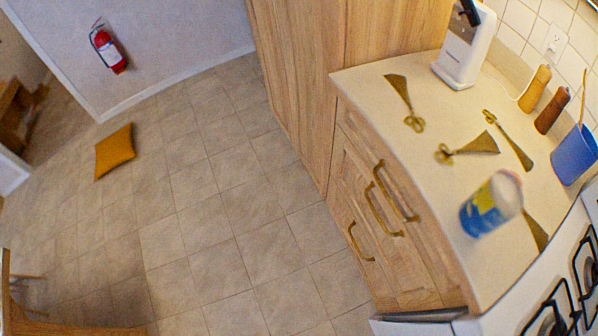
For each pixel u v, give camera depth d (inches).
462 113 16.99
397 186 20.75
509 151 14.43
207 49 78.28
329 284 47.10
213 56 81.63
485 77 18.23
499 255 11.82
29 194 81.58
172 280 53.89
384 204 24.56
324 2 16.91
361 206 31.44
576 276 7.67
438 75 19.34
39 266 64.25
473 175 14.62
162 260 56.43
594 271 6.25
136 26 61.05
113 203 67.01
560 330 6.39
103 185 71.10
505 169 13.99
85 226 66.05
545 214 11.34
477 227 11.77
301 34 24.89
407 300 25.67
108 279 57.13
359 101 19.48
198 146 68.66
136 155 72.97
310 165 49.74
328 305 45.43
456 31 14.06
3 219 81.32
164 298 52.43
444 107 17.62
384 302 34.30
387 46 20.13
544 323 8.22
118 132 72.91
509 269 11.16
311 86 30.35
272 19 30.24
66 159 82.98
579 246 8.39
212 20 68.99
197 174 64.59
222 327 47.57
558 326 6.71
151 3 56.40
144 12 58.08
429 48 21.17
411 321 23.98
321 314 44.98
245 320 47.38
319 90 28.83
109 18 54.65
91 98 75.52
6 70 92.47
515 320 9.64
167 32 67.25
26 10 37.02
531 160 13.36
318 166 44.50
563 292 8.28
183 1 59.71
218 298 50.32
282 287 48.80
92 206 68.62
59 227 68.73
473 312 11.85
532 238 11.21
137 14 57.69
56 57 55.91
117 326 51.37
